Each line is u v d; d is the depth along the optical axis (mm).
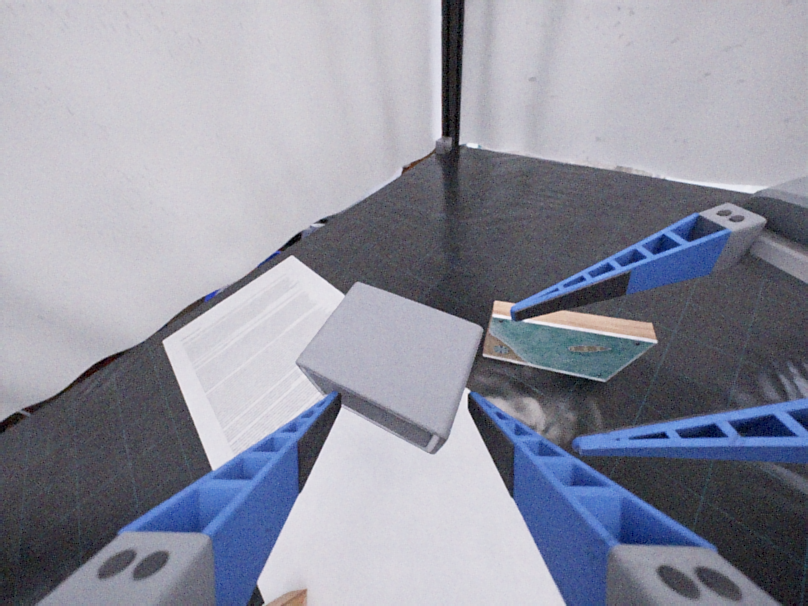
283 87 474
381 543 257
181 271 500
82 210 377
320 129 548
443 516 262
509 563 234
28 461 377
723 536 224
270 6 406
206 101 416
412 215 616
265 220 568
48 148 329
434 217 596
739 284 368
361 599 235
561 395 315
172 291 509
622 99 536
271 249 605
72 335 434
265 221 569
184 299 532
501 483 271
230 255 534
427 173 739
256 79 449
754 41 392
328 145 576
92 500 328
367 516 272
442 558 243
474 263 481
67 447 381
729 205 119
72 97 317
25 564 296
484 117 734
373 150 675
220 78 417
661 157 542
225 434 353
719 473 249
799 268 104
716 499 238
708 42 421
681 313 355
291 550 265
